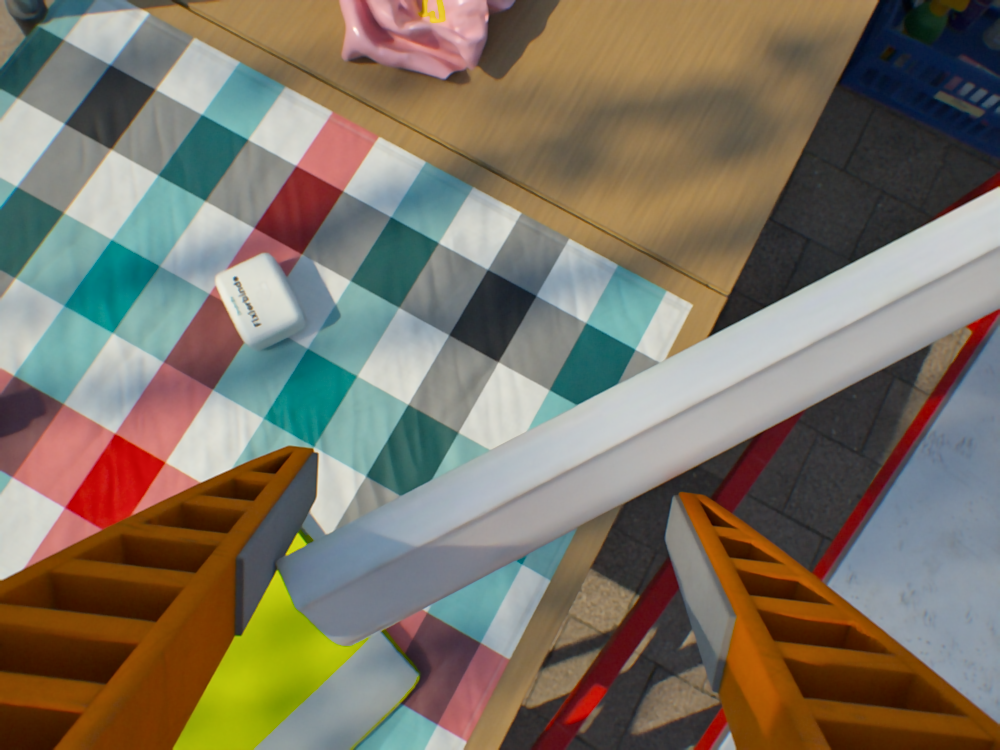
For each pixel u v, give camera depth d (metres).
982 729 0.085
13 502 0.561
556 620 0.564
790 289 1.444
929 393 1.415
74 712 0.073
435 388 0.595
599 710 1.271
